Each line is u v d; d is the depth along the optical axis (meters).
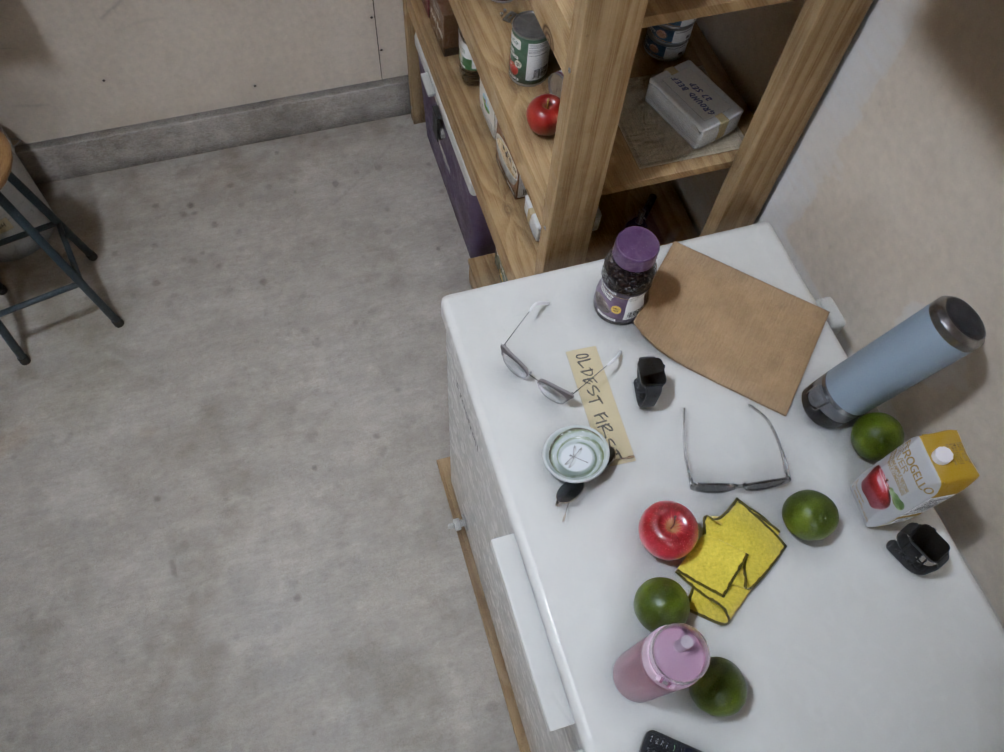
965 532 1.206
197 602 1.892
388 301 2.306
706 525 1.075
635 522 1.078
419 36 2.144
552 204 1.308
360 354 2.221
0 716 1.762
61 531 1.958
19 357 2.135
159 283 2.304
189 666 1.825
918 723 0.974
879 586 1.051
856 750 0.957
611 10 0.980
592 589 1.034
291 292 2.308
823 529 1.020
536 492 1.093
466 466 1.519
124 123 2.386
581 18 0.987
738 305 1.244
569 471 1.092
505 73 1.489
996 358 1.064
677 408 1.161
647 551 1.060
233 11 2.170
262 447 2.081
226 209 2.438
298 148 2.564
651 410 1.158
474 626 1.891
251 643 1.854
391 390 2.173
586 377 1.178
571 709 0.976
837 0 1.081
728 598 1.016
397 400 2.160
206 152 2.541
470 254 2.361
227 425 2.106
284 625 1.876
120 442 2.072
